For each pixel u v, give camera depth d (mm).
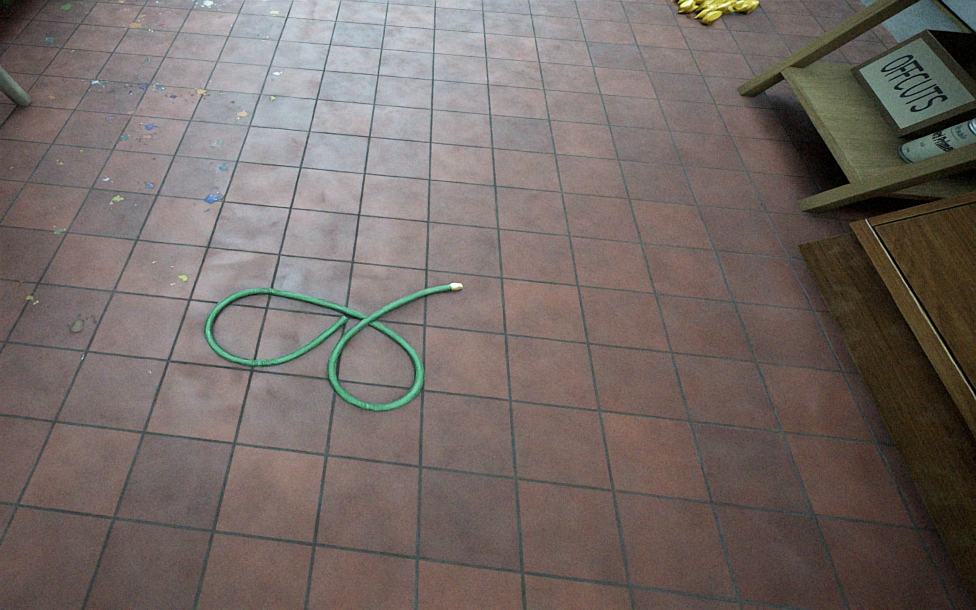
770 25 1002
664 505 494
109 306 609
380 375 565
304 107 830
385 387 557
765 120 833
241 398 547
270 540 470
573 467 512
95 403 541
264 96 844
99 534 470
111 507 483
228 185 727
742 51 948
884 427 542
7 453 510
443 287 616
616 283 642
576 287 638
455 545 470
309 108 829
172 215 692
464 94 857
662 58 930
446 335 595
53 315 601
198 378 559
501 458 516
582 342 593
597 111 838
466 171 752
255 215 695
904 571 465
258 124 803
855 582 460
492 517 485
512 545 471
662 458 519
